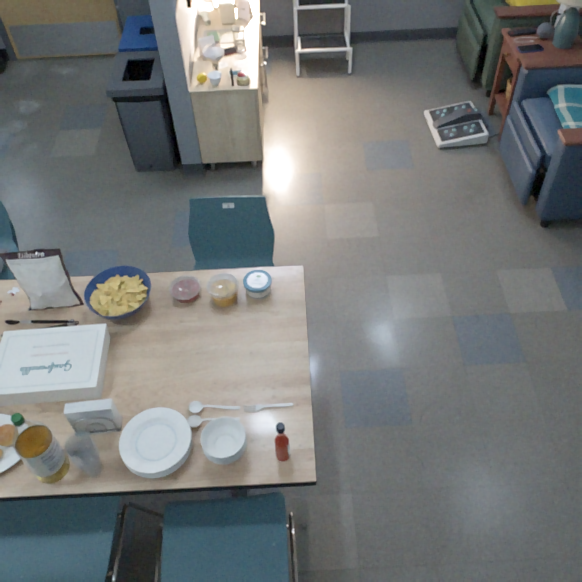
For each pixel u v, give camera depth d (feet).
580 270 11.247
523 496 8.586
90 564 6.719
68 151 13.991
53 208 12.752
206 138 12.642
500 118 14.339
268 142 13.997
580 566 7.974
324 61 16.191
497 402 9.547
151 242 12.027
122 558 8.200
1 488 6.304
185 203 12.736
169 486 6.267
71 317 7.723
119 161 13.702
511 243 11.735
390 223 12.181
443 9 16.128
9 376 6.892
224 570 6.653
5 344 7.180
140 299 7.614
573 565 7.984
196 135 12.516
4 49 16.445
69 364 6.972
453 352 10.169
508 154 12.576
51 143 14.205
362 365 10.055
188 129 12.399
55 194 13.037
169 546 6.802
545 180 11.300
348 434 9.270
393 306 10.829
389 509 8.522
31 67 16.416
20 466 6.453
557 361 9.999
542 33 12.549
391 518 8.441
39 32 16.128
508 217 12.197
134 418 6.582
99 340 7.179
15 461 6.420
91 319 7.693
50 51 16.523
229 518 7.002
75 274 11.537
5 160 13.842
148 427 6.565
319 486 8.762
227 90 11.833
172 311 7.739
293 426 6.662
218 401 6.888
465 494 8.627
